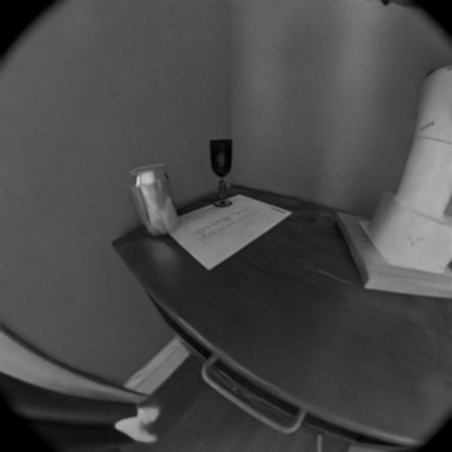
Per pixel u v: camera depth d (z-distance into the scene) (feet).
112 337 1.011
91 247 0.783
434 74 0.218
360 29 0.487
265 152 1.441
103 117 0.615
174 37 0.668
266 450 0.971
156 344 1.529
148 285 0.542
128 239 0.803
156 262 0.655
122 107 0.674
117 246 0.743
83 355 0.775
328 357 0.318
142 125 0.823
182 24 0.643
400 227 0.504
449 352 0.191
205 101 1.142
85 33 0.306
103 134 0.654
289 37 0.782
